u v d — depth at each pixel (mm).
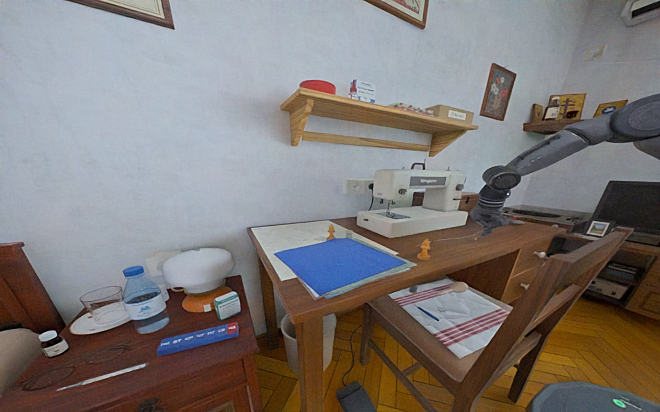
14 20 424
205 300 596
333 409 710
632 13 1196
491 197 530
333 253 526
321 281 393
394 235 656
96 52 486
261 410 565
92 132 523
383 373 840
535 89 1392
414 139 1031
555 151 432
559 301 486
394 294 764
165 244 674
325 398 743
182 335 485
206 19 554
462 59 1012
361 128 874
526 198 1828
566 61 1463
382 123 864
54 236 550
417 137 1036
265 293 820
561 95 1478
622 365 901
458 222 810
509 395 753
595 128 394
